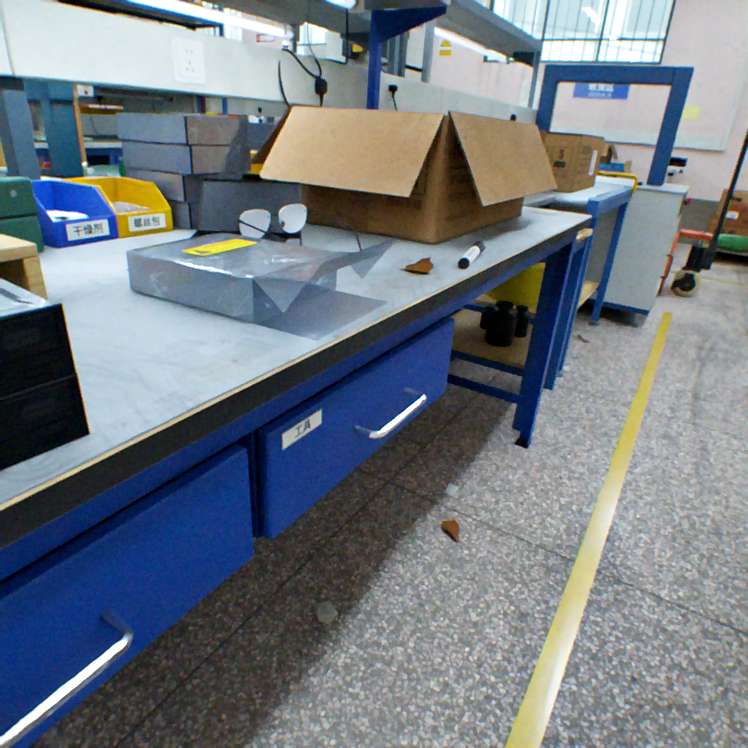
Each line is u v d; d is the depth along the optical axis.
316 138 0.904
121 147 3.011
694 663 1.023
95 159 3.112
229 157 0.920
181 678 0.938
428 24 1.914
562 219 1.311
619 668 1.007
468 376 2.197
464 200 0.967
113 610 0.355
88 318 0.491
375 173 0.830
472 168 0.835
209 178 0.855
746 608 1.155
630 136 5.603
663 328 2.941
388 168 0.823
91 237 0.766
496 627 1.080
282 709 0.899
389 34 1.501
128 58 0.977
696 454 1.741
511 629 1.077
